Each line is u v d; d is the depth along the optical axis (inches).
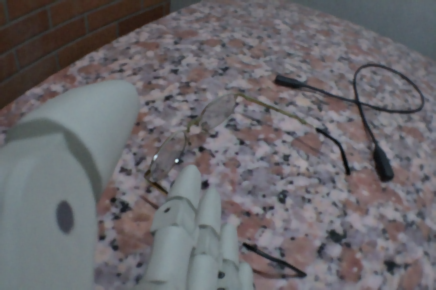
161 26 18.29
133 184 9.04
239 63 15.22
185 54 15.52
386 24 28.61
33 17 24.08
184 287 3.11
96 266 6.84
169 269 3.12
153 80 13.43
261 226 8.28
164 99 12.41
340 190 9.44
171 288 2.86
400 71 17.35
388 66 17.59
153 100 12.30
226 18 20.17
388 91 14.93
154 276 2.99
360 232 8.17
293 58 16.33
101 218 7.98
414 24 26.46
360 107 13.06
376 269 7.15
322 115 12.51
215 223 5.07
